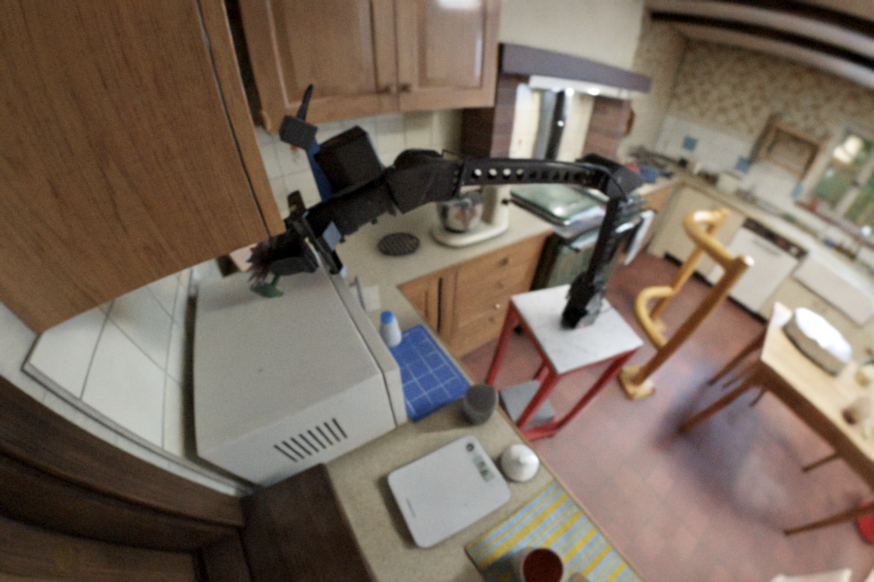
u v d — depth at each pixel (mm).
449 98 966
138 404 299
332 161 290
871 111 764
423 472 550
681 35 1739
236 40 712
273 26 571
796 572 598
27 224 134
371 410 513
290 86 697
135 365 326
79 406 200
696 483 1112
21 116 97
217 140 198
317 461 539
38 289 161
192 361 518
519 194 1545
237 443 368
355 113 843
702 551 858
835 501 748
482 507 493
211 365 458
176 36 135
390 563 430
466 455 575
